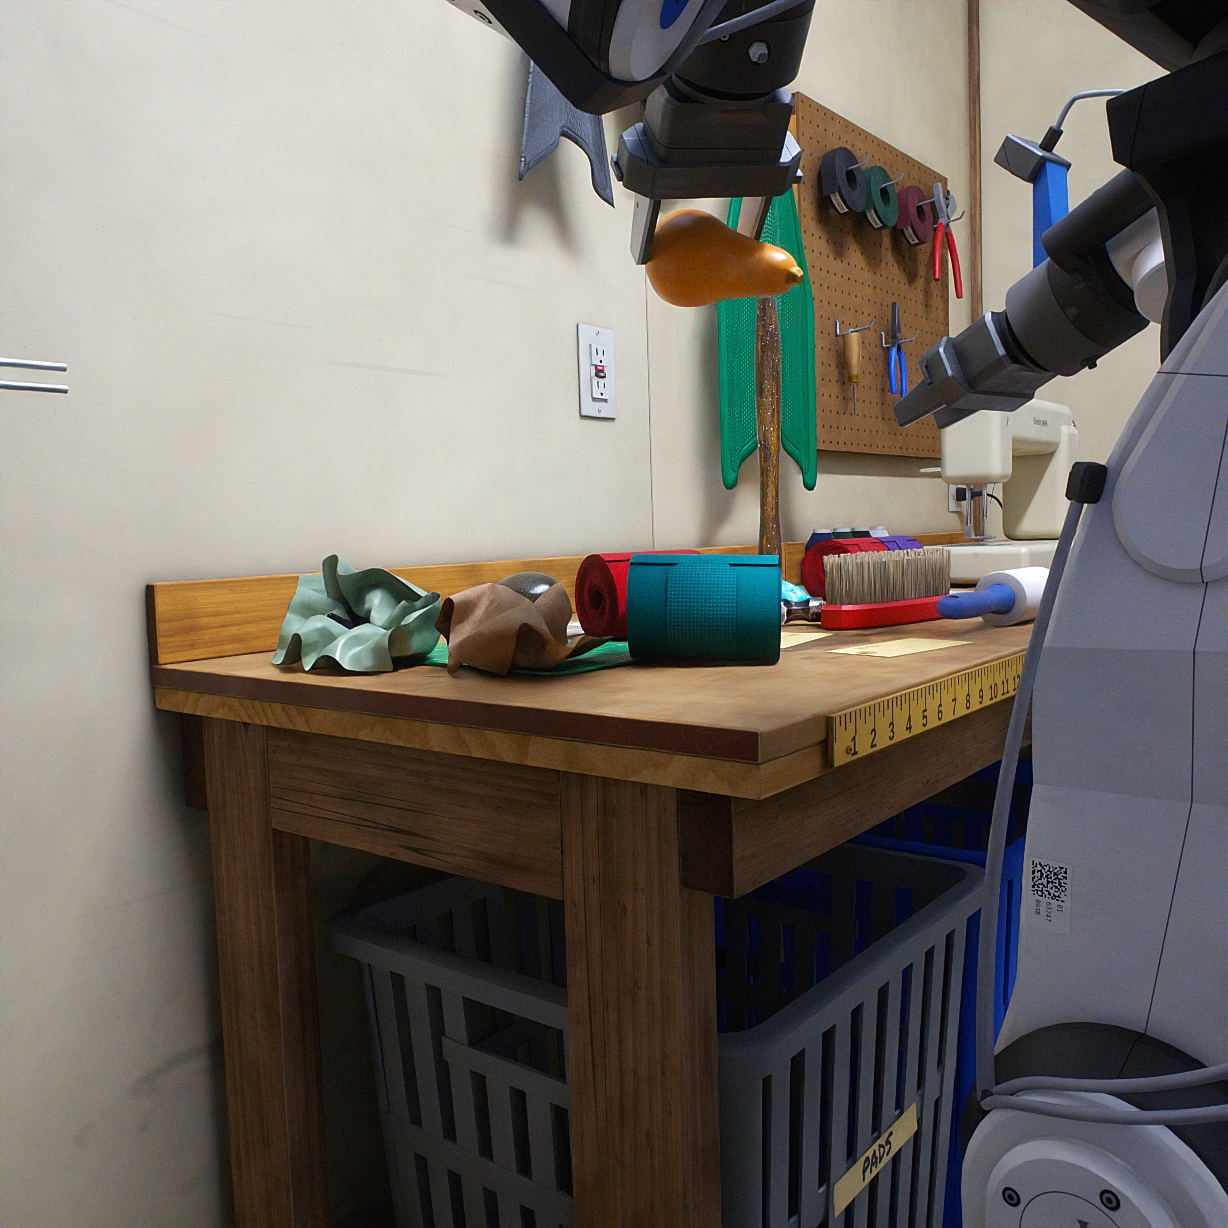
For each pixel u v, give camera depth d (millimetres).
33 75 857
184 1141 978
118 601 921
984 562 1568
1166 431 387
